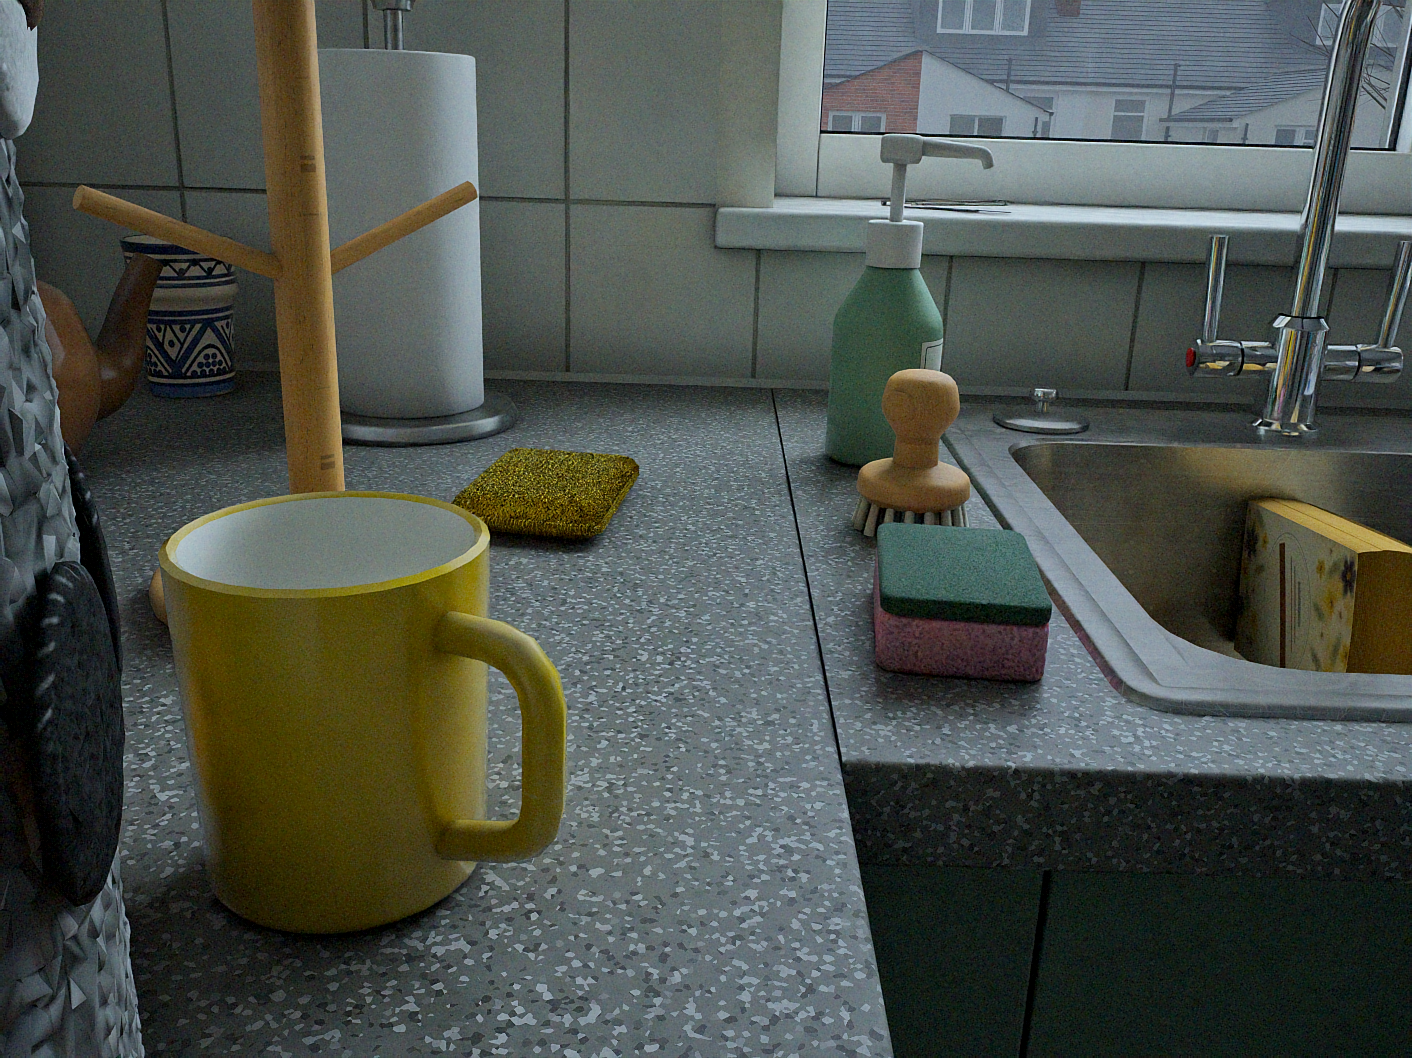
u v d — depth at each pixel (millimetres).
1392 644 681
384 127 734
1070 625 524
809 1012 291
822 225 922
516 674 285
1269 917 462
